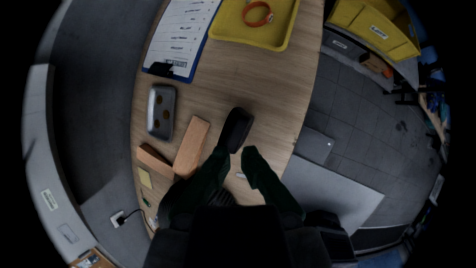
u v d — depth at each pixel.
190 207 0.077
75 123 0.171
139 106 0.354
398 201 0.658
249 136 0.264
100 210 0.257
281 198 0.084
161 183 0.376
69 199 0.078
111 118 0.302
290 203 0.079
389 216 0.716
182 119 0.305
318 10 0.171
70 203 0.077
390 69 0.496
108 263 0.176
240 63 0.245
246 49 0.237
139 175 0.419
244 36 0.229
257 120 0.254
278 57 0.222
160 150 0.348
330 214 0.310
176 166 0.288
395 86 0.586
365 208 0.273
